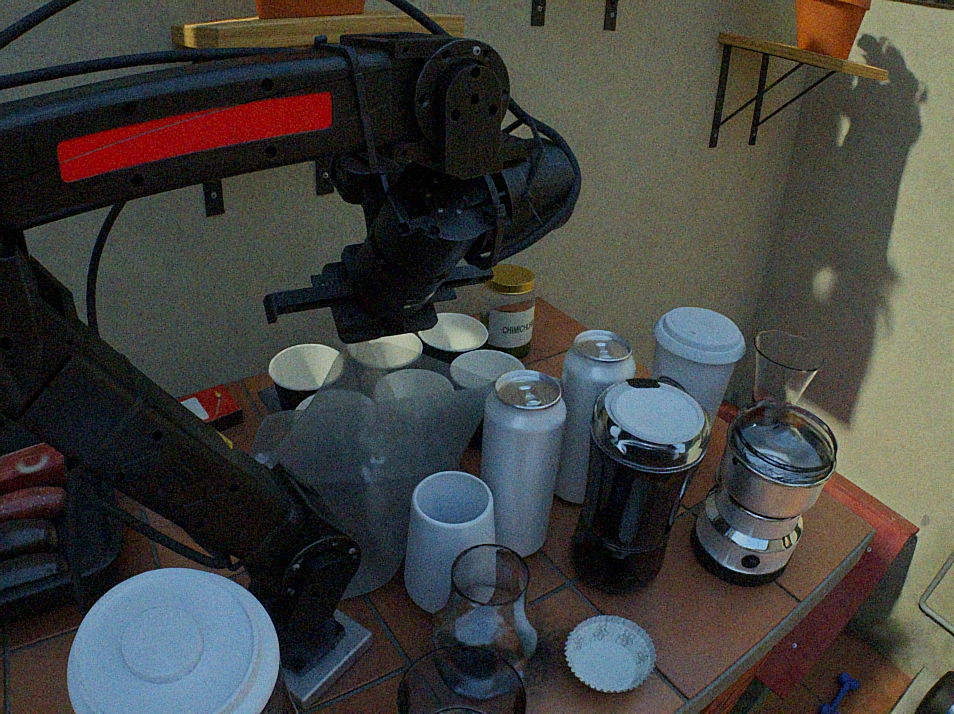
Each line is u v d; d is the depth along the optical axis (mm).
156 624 230
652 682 457
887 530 931
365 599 522
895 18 966
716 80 1033
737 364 1566
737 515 524
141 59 260
